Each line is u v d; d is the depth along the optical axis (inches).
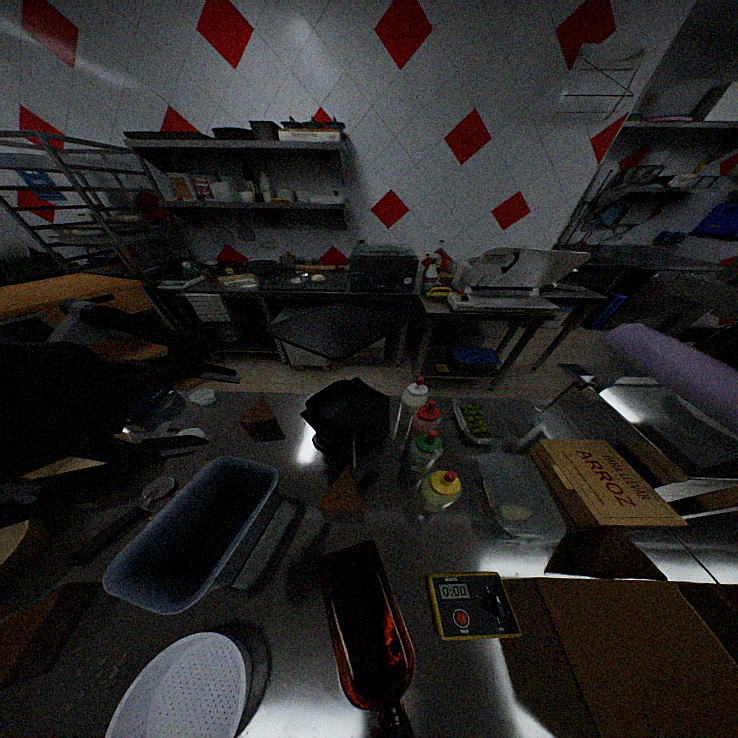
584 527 17.14
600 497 17.43
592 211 96.09
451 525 17.74
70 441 4.42
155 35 48.37
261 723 11.02
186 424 25.26
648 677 9.11
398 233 75.29
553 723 11.09
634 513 16.57
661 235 101.23
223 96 54.41
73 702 11.42
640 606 9.47
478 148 59.86
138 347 64.83
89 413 4.78
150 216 73.50
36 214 73.92
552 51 48.56
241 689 10.59
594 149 59.43
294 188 67.14
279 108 55.57
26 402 4.00
